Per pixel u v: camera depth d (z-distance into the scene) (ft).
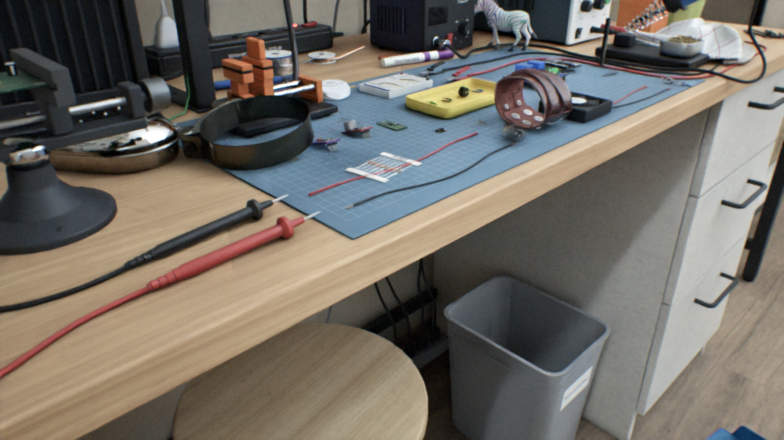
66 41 1.975
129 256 1.306
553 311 4.021
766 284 5.935
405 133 2.019
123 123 1.475
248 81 1.965
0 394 0.931
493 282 4.206
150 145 1.703
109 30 2.044
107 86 2.103
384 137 1.983
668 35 3.224
